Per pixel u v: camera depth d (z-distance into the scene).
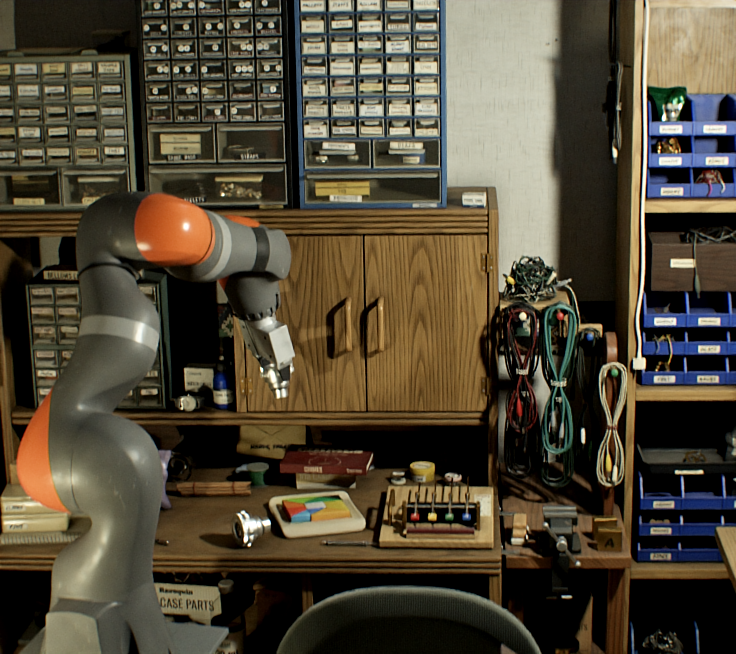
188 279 2.950
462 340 3.362
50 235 3.354
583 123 3.525
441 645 2.282
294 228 3.321
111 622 2.637
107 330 2.668
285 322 3.374
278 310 3.368
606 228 3.584
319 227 3.316
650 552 3.465
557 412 3.703
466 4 3.472
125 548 2.626
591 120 3.522
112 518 2.603
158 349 3.435
